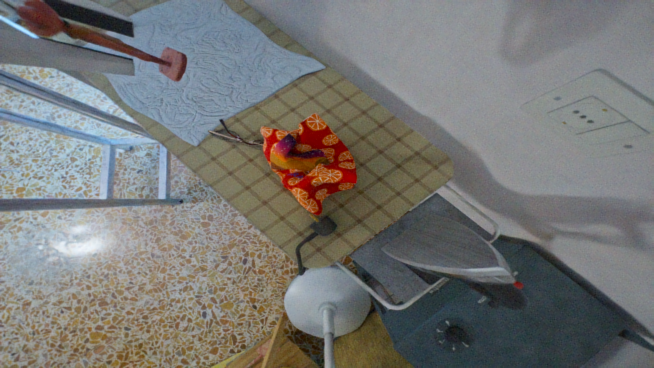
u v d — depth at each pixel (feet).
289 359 3.315
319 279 3.606
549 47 0.686
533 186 1.239
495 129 1.092
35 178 4.124
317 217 1.211
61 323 3.732
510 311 1.594
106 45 0.330
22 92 2.015
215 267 3.890
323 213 1.214
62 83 4.433
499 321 1.583
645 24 0.527
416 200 1.229
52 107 4.351
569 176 1.022
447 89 1.093
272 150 1.069
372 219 1.211
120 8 1.414
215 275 3.869
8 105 4.352
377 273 1.203
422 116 1.406
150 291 3.821
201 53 1.365
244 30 1.392
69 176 4.133
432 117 1.347
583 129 0.787
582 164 0.930
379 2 0.957
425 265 0.777
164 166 3.714
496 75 0.870
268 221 1.206
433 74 1.076
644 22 0.526
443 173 1.254
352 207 1.221
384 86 1.421
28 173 4.138
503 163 1.252
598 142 0.790
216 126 1.289
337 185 1.174
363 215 1.214
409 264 0.892
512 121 0.990
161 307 3.781
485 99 0.992
